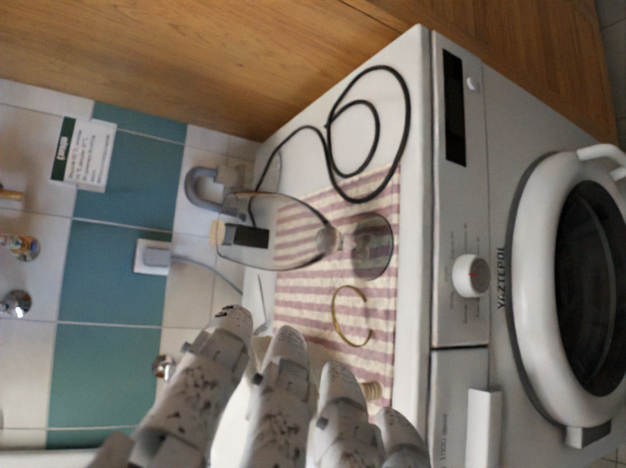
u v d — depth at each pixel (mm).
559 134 607
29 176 669
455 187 432
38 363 641
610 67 978
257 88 682
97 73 643
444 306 399
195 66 619
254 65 611
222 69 625
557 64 753
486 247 450
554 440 500
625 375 567
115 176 752
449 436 383
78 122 723
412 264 397
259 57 588
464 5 590
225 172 830
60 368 659
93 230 719
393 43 478
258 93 699
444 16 555
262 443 70
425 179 410
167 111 785
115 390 704
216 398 74
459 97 458
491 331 444
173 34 537
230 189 878
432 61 446
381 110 481
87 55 588
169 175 811
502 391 444
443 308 398
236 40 548
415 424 363
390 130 460
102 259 722
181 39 548
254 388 100
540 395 464
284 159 722
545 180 495
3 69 622
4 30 515
